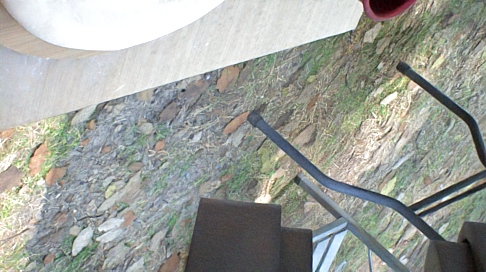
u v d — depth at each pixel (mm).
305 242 67
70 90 736
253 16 833
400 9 810
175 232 2870
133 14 698
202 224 66
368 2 767
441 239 2593
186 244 2955
